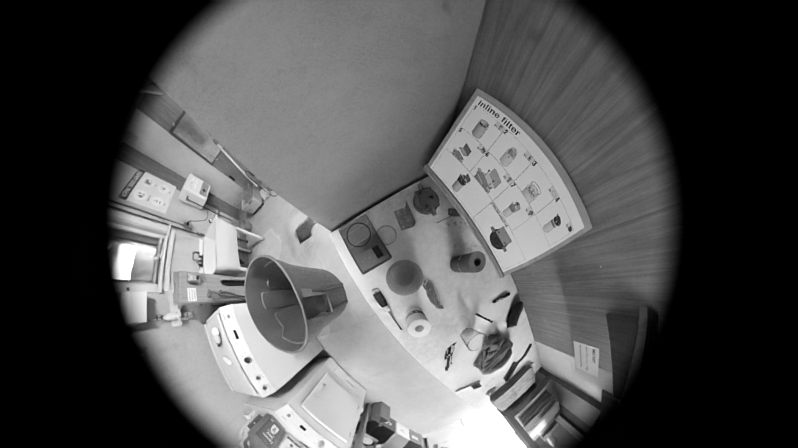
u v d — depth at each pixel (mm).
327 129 224
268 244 1349
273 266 717
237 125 77
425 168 465
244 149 118
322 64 93
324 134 230
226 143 79
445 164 406
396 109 266
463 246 544
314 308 587
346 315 1138
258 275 615
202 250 434
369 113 244
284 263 632
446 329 438
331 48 73
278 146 175
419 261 532
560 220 164
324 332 1053
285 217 1458
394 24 59
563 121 78
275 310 673
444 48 118
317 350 844
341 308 1026
